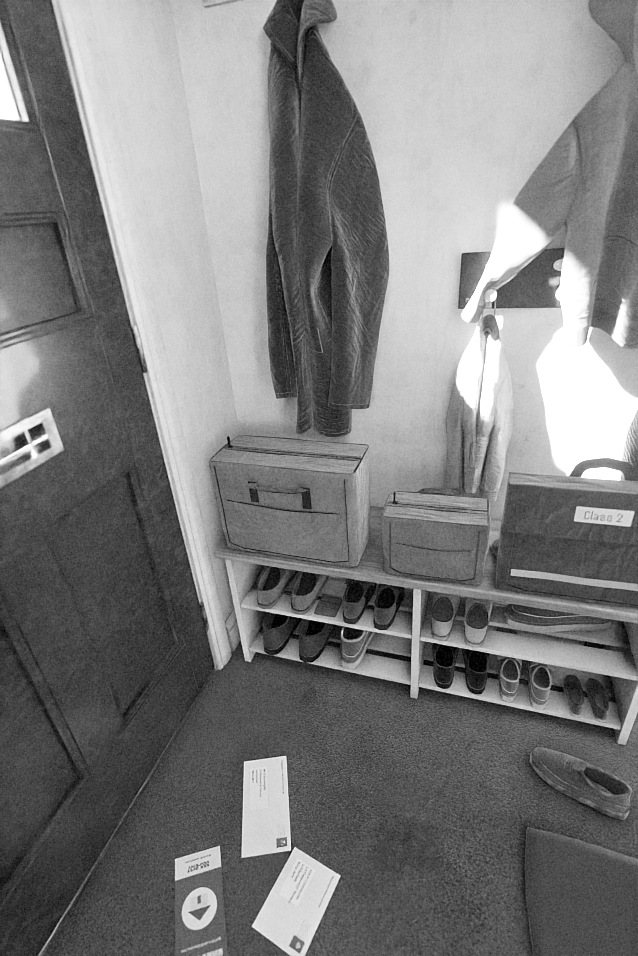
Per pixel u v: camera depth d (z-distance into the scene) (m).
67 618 0.957
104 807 1.111
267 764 1.286
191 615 1.388
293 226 1.052
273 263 1.111
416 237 1.145
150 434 1.143
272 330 1.168
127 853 1.131
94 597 1.047
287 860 1.094
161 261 1.124
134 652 1.192
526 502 1.018
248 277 1.312
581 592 1.089
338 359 1.153
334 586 1.506
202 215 1.260
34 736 0.931
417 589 1.230
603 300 1.055
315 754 1.302
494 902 1.005
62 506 0.920
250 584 1.526
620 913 0.968
